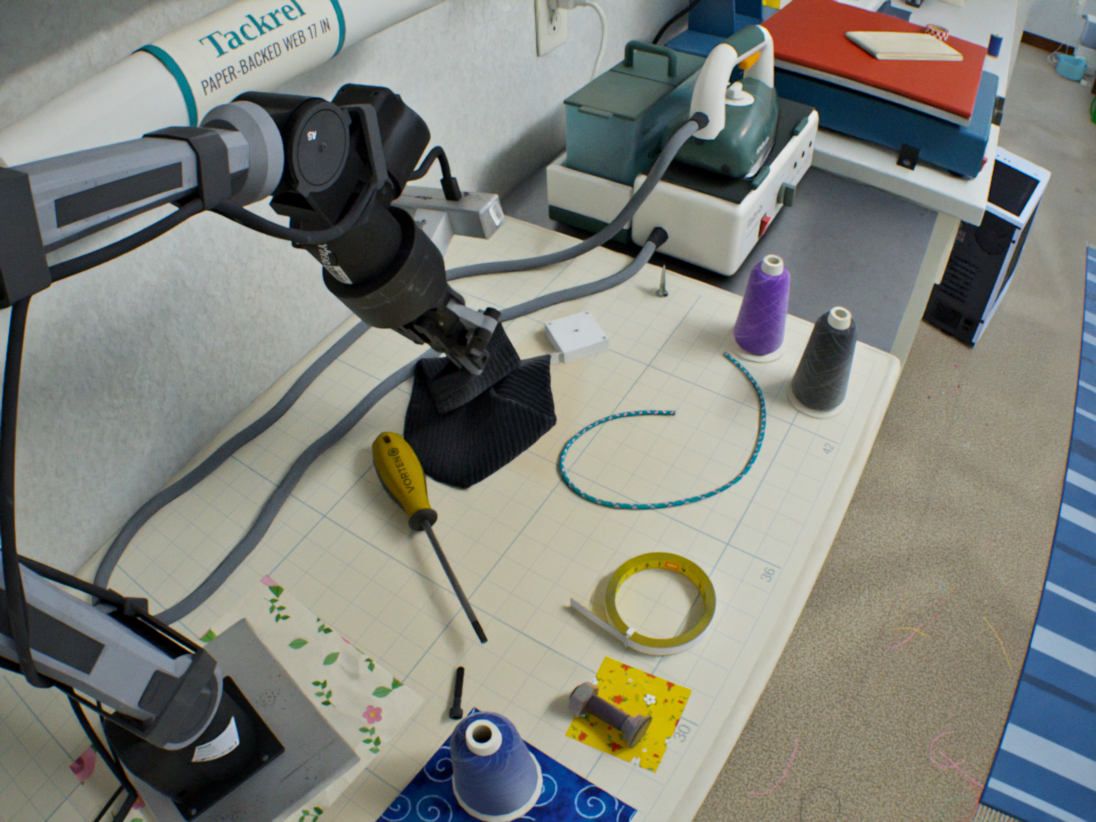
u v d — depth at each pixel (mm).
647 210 869
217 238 648
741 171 803
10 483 252
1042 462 1730
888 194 1017
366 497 664
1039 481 1690
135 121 415
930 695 1350
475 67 866
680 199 834
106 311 570
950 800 1190
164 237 596
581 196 910
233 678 534
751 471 669
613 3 1074
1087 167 2827
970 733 1280
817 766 1279
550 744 510
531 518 644
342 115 408
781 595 583
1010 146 2911
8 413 249
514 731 429
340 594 598
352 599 595
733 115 814
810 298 860
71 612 318
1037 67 3661
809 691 1388
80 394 575
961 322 2001
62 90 456
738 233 825
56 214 263
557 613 583
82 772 481
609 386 745
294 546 630
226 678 530
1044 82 3502
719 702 525
